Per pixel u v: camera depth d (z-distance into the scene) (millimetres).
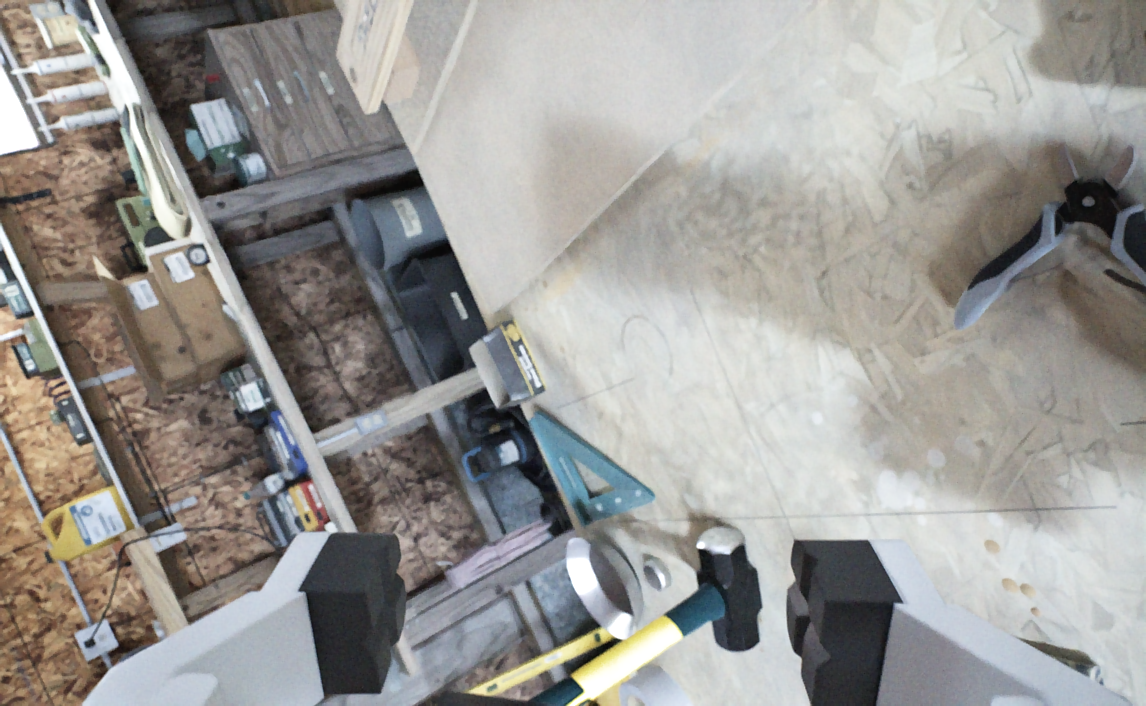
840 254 609
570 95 784
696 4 616
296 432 2810
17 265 2851
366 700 3240
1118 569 526
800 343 676
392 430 3514
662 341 831
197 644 97
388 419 2957
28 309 2908
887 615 102
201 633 100
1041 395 523
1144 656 536
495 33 849
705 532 853
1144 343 462
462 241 1101
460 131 989
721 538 834
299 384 3440
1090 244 464
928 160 524
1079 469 521
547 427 1100
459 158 1018
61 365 2843
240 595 3195
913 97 516
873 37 523
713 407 804
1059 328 497
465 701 76
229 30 2992
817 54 561
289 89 3030
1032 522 564
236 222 3312
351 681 114
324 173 3051
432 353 3456
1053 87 449
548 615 3540
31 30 3311
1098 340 481
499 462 3230
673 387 846
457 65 936
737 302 718
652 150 717
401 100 1065
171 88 3482
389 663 119
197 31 3565
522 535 2994
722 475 836
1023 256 482
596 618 1149
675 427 871
